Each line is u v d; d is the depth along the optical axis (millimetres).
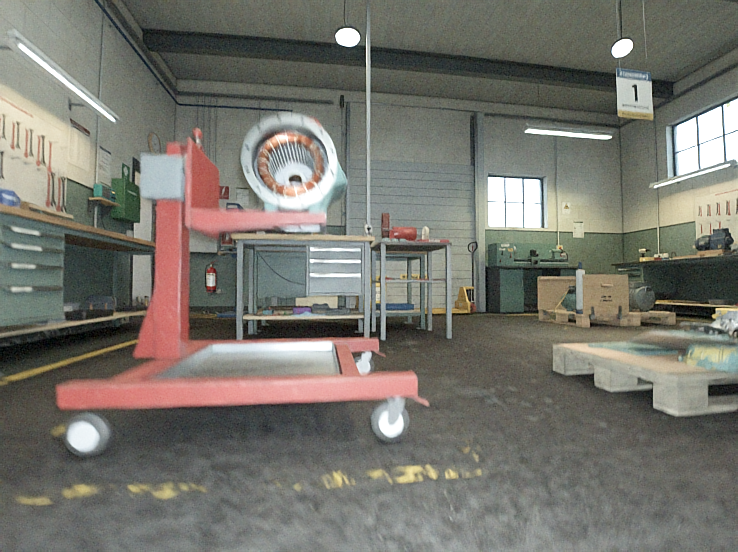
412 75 5560
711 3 3948
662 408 1267
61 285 2213
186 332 1335
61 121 3098
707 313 5137
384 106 6072
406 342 2854
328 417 1232
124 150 4146
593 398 1420
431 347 2624
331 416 1242
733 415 1200
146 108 4653
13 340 2615
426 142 6163
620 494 758
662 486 783
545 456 940
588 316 3848
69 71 3177
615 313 3876
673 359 1464
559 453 956
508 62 5184
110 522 664
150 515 690
